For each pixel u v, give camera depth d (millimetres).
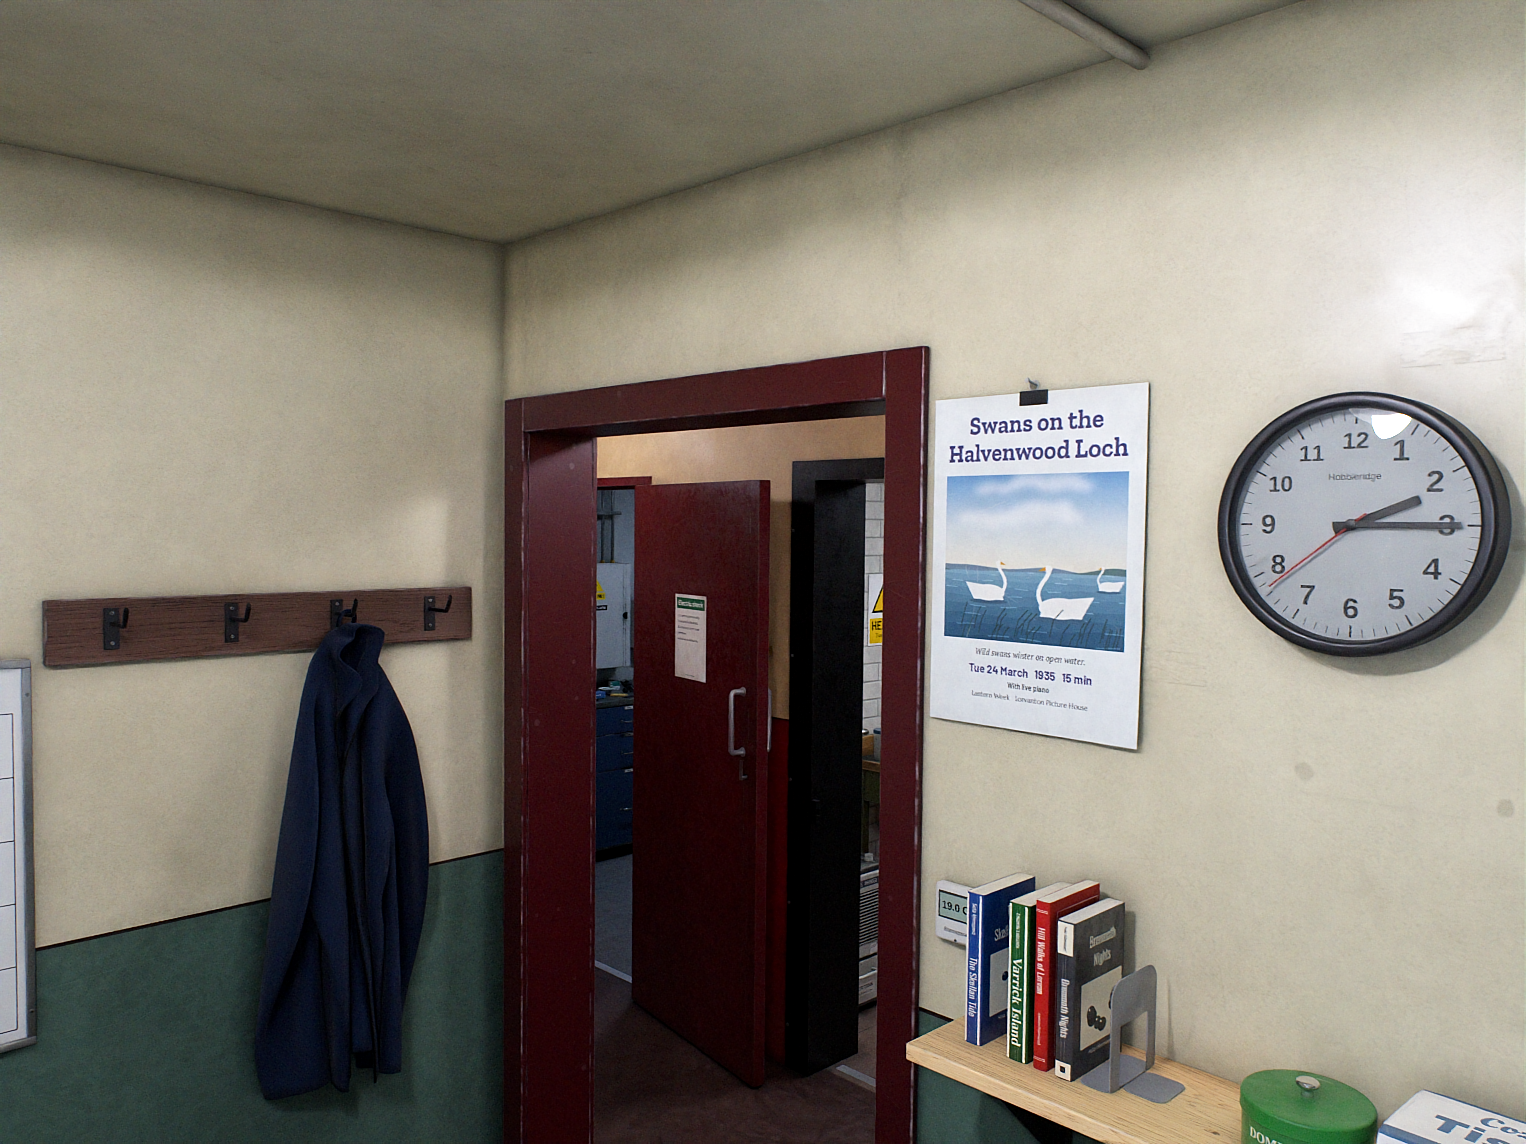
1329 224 1182
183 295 1876
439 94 1483
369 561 2114
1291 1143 1074
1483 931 1097
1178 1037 1317
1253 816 1251
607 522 6751
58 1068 1790
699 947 4058
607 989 4598
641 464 4462
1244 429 1249
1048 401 1412
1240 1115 1196
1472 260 1092
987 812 1496
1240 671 1257
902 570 1569
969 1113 1526
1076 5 1212
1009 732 1470
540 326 2198
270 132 1635
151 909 1875
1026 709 1442
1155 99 1313
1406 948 1145
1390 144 1140
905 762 1573
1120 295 1349
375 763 2038
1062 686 1405
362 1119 2144
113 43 1335
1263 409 1234
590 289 2083
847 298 1648
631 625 6834
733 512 3839
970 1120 1525
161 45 1339
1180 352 1298
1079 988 1268
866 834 4733
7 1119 1745
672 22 1264
